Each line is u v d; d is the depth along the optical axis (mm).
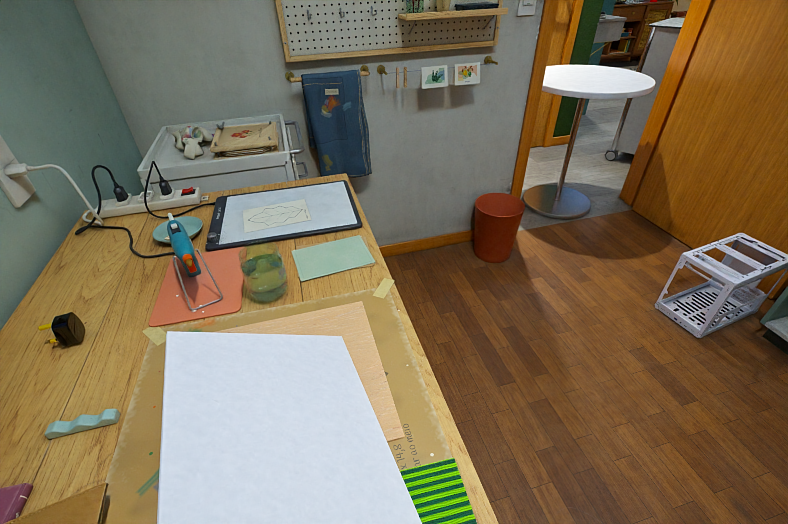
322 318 650
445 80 1500
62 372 580
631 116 2676
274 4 1289
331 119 1472
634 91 1759
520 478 1151
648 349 1513
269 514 352
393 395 534
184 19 1249
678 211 2043
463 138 1763
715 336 1556
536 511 1081
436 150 1761
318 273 745
